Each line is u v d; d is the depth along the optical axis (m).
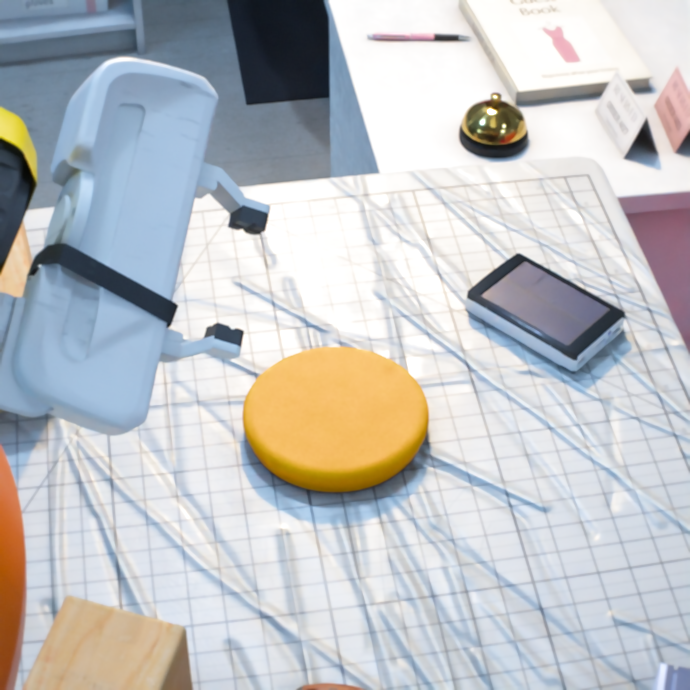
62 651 0.955
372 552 1.132
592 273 1.367
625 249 1.392
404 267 1.372
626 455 1.203
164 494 1.174
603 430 1.223
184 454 1.205
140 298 0.777
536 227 1.415
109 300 0.773
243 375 1.270
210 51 3.365
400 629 1.079
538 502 1.167
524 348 1.294
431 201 1.443
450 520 1.155
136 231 0.785
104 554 1.129
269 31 3.417
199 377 1.269
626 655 1.060
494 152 1.803
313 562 1.125
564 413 1.238
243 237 1.404
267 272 1.367
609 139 1.842
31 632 1.074
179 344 0.795
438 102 1.898
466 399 1.250
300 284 1.355
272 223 1.419
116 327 0.773
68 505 1.164
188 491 1.176
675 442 1.213
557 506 1.164
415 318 1.322
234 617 1.087
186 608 1.093
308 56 3.337
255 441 1.185
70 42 3.337
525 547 1.135
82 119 0.772
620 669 1.051
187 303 1.337
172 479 1.185
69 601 0.985
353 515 1.159
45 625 1.079
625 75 1.910
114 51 3.371
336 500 1.170
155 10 3.503
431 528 1.149
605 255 1.385
